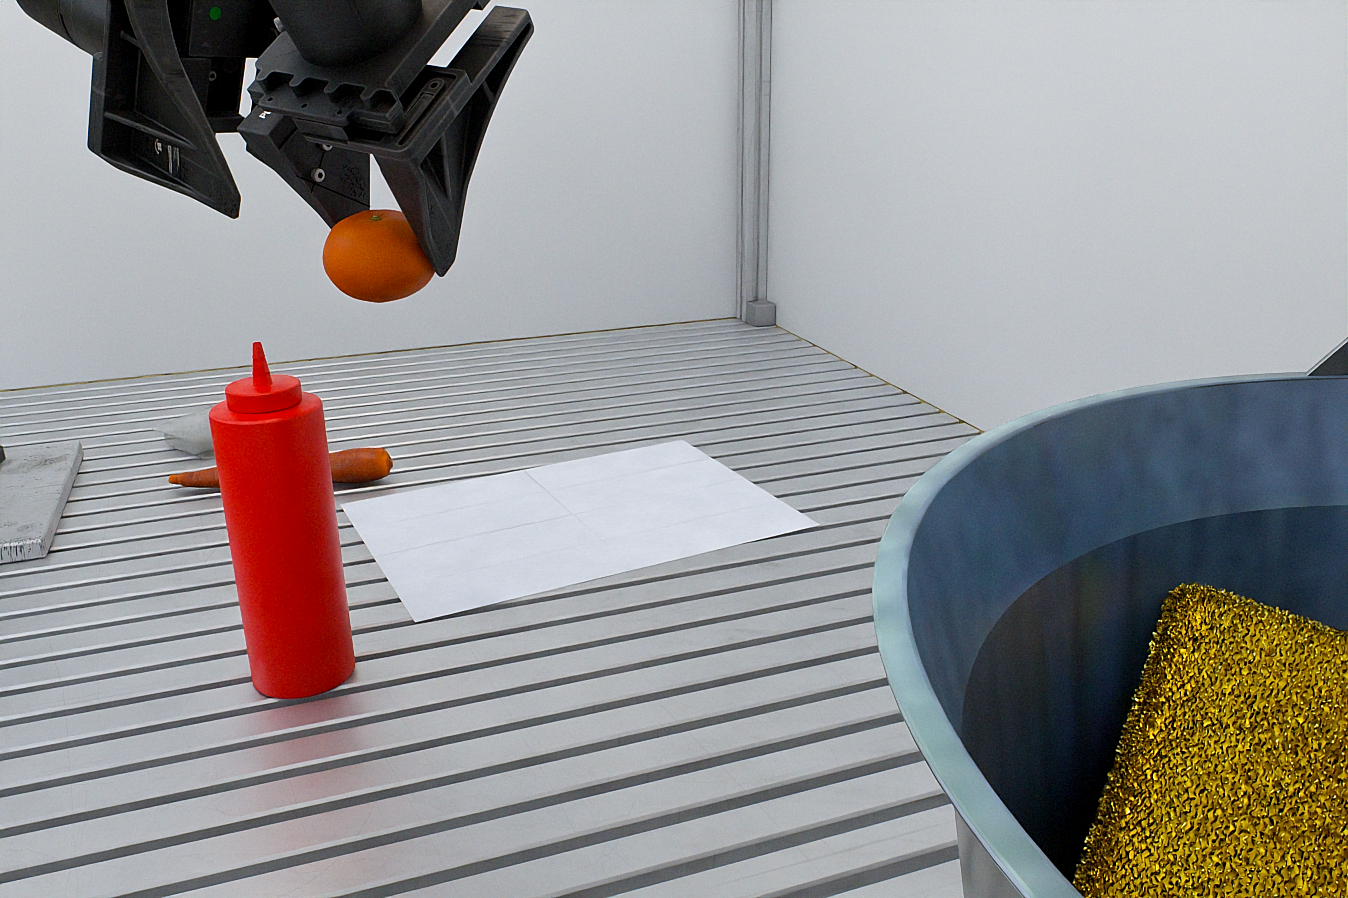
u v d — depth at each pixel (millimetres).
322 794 519
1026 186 890
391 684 616
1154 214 766
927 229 1031
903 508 231
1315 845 261
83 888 461
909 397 1087
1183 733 279
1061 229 858
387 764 540
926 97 1004
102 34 555
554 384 1149
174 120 529
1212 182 716
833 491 862
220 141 1139
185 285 1171
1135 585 304
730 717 583
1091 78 806
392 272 507
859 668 619
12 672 622
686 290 1374
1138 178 776
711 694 596
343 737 561
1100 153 807
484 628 665
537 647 644
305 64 469
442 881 474
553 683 615
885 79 1064
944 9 961
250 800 515
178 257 1160
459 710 584
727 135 1328
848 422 1019
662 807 508
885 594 195
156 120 536
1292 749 273
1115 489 298
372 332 1256
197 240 1161
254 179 1162
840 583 716
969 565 248
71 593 713
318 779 529
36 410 1077
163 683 611
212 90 600
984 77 922
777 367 1198
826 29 1157
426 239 502
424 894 457
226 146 1142
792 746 562
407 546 775
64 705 590
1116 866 264
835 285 1213
